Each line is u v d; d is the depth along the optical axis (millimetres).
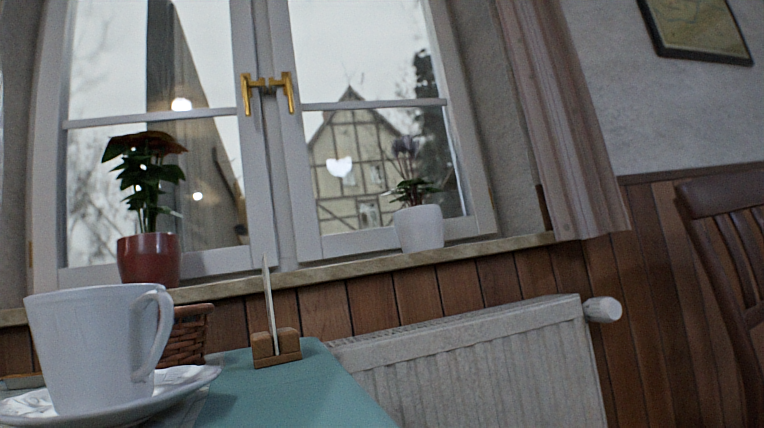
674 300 1008
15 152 804
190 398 269
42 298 191
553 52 966
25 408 206
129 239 703
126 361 209
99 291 202
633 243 1008
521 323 731
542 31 978
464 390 677
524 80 931
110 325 204
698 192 765
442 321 744
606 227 874
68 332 192
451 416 662
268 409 217
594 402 737
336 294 787
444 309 839
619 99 1116
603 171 917
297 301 766
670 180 1098
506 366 707
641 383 929
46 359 192
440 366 676
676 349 977
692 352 990
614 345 928
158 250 718
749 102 1317
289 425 183
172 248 744
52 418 155
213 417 214
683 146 1151
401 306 815
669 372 957
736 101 1291
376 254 1026
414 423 644
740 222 795
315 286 780
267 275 387
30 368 615
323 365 333
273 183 997
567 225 862
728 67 1325
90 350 196
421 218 863
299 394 243
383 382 646
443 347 683
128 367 210
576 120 925
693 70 1253
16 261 771
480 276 876
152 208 783
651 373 941
